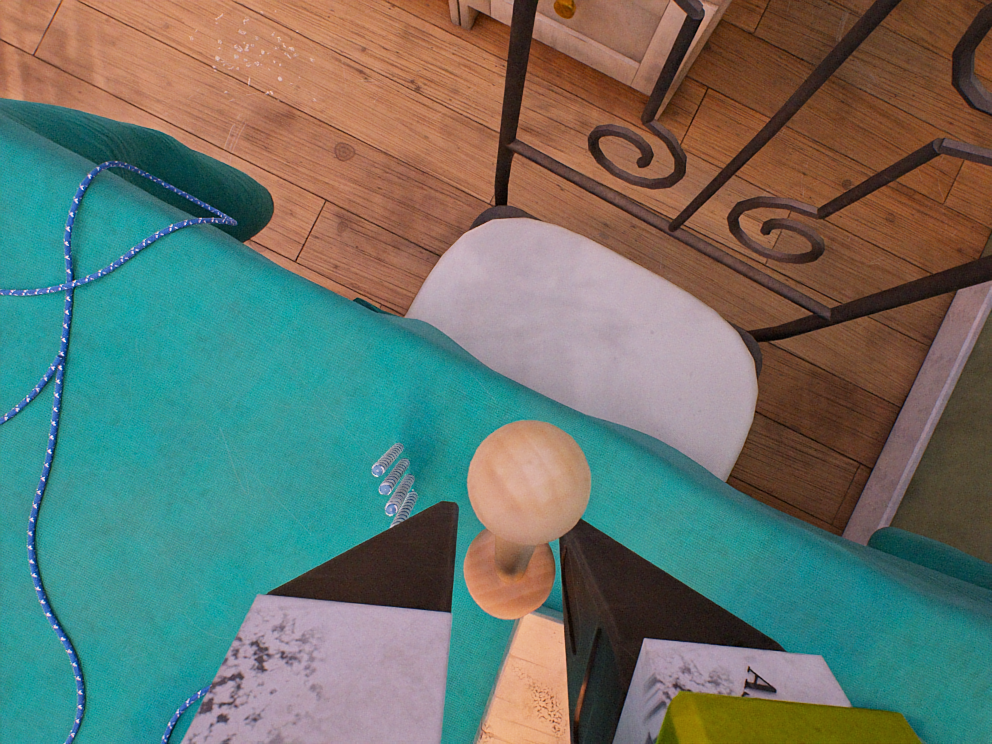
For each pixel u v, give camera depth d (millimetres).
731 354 636
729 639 88
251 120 1082
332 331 325
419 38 1092
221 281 324
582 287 630
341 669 61
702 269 1098
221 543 330
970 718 338
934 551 639
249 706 56
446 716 332
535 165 1093
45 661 327
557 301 627
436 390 325
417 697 60
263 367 330
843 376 1102
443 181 1091
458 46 1093
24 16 1074
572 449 57
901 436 1067
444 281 630
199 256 323
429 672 63
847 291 1105
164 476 330
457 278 629
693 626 91
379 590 89
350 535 332
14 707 326
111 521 329
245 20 1084
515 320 626
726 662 71
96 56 1076
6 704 326
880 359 1104
